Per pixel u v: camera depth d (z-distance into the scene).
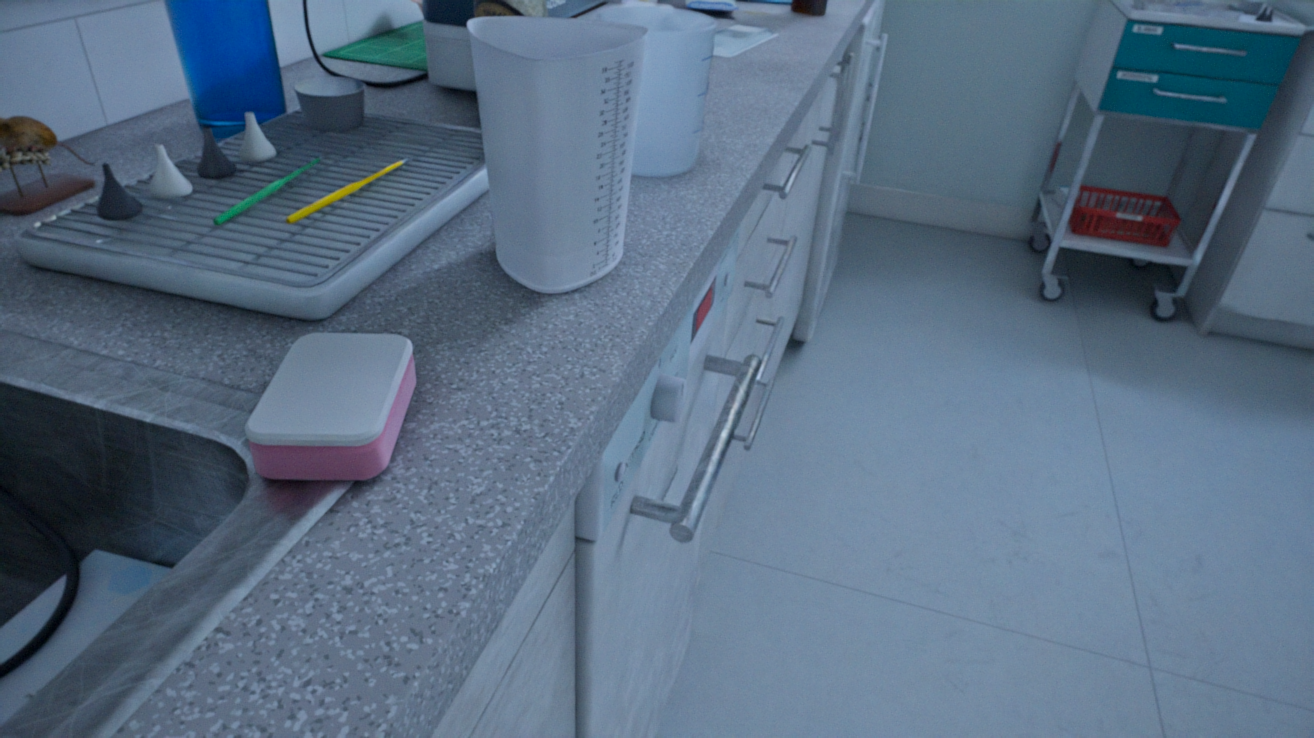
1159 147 2.726
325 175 0.681
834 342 2.343
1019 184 2.916
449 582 0.369
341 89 0.797
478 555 0.383
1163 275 2.814
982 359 2.307
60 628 0.462
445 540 0.389
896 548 1.686
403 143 0.822
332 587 0.363
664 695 1.199
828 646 1.477
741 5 1.536
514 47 0.592
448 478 0.425
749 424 1.623
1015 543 1.715
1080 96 2.720
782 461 1.897
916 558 1.666
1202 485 1.901
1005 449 1.975
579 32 0.591
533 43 0.594
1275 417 2.143
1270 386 2.266
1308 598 1.629
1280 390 2.251
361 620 0.349
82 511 0.511
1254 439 2.059
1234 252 2.365
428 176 0.753
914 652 1.476
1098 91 2.300
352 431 0.401
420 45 1.157
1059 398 2.166
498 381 0.499
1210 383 2.263
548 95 0.505
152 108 0.875
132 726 0.305
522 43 0.592
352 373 0.442
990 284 2.693
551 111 0.512
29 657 0.441
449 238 0.658
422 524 0.397
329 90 0.795
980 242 2.964
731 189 0.774
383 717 0.313
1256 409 2.169
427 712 0.340
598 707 0.788
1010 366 2.284
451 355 0.519
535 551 0.428
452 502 0.411
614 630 0.784
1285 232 2.256
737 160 0.841
